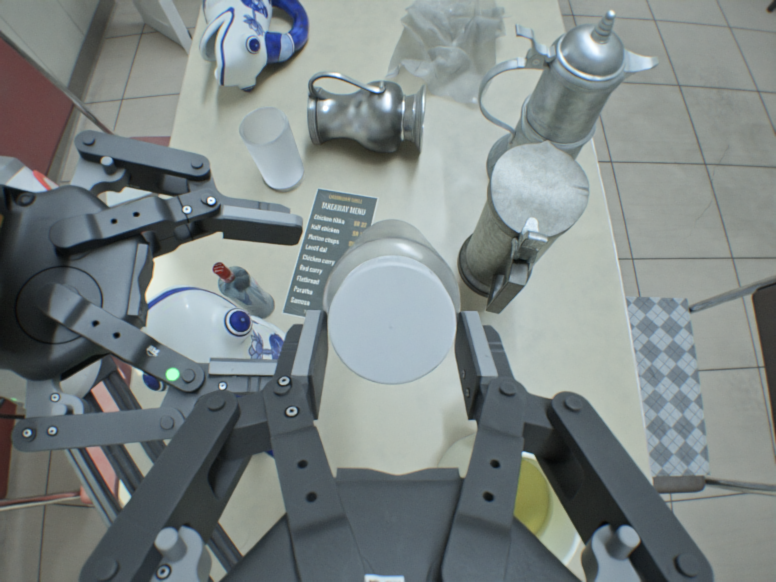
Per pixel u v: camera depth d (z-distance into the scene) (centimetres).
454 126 67.2
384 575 8.1
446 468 10.3
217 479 11.7
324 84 70.4
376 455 53.1
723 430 122.4
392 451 53.2
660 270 138.1
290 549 8.5
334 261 60.7
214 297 37.9
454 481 9.9
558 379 55.3
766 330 66.6
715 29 171.1
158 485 9.4
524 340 56.9
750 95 159.8
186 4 180.9
